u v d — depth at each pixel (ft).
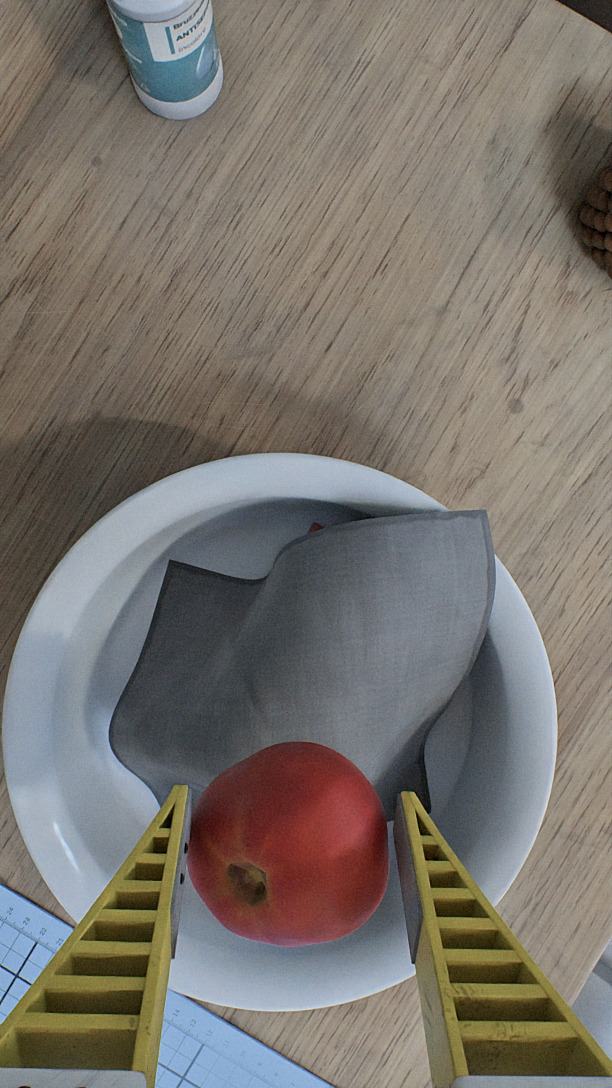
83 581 1.220
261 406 1.475
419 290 1.483
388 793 1.394
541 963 1.443
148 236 1.484
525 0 1.502
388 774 1.377
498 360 1.479
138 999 0.641
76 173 1.488
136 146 1.490
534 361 1.480
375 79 1.496
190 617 1.405
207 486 1.218
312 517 1.407
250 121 1.492
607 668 1.461
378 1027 1.439
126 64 1.495
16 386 1.474
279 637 1.191
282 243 1.485
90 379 1.475
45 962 1.431
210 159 1.490
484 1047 0.625
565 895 1.448
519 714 1.223
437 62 1.498
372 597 1.159
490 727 1.339
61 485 1.469
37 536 1.465
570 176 1.491
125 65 1.495
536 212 1.489
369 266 1.484
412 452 1.473
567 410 1.477
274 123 1.492
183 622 1.404
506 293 1.484
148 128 1.491
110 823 1.354
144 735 1.293
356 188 1.489
